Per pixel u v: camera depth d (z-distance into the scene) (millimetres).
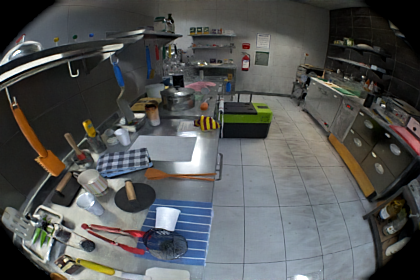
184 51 3324
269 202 1419
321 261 833
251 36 2960
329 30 2503
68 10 358
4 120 310
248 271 858
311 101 2735
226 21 2751
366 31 1438
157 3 1165
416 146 767
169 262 344
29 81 386
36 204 418
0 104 275
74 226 403
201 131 919
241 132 2227
